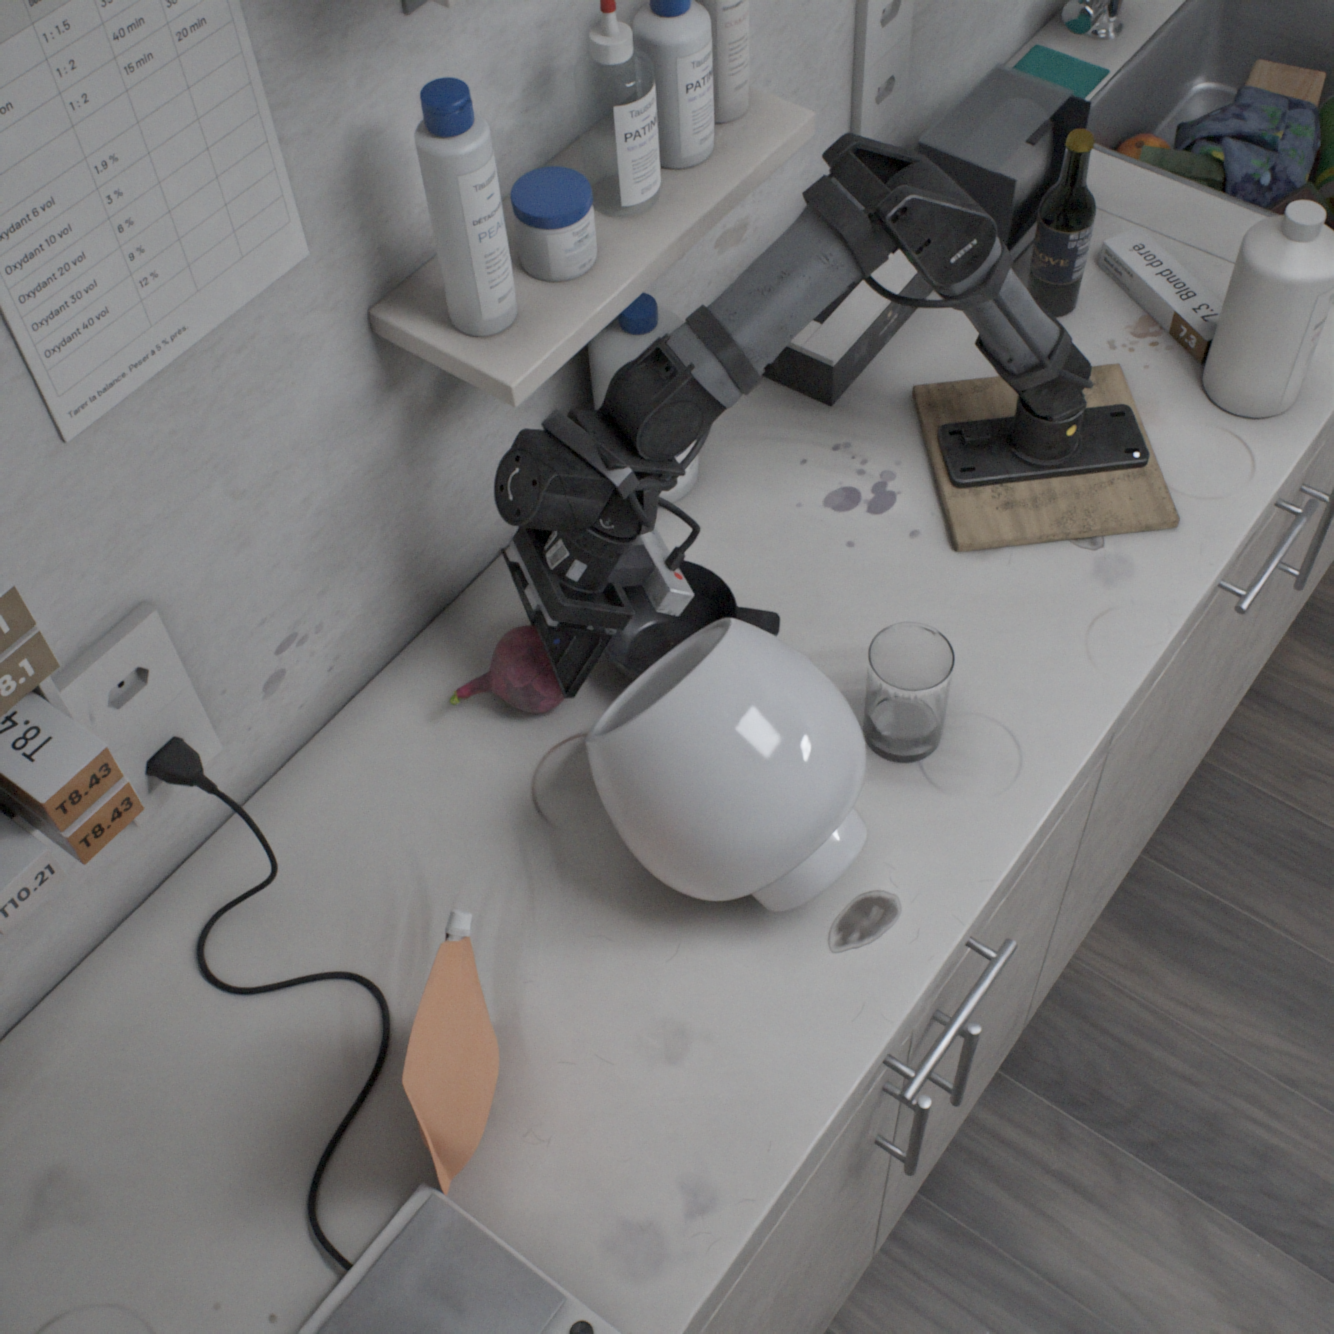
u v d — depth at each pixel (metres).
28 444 1.004
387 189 1.163
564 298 1.206
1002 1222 2.057
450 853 1.337
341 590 1.347
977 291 1.276
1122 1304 1.995
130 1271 1.147
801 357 1.594
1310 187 1.851
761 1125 1.194
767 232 1.661
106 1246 1.158
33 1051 1.247
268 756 1.374
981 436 1.546
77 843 0.928
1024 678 1.420
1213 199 1.787
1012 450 1.539
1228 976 2.243
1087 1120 2.131
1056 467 1.530
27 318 0.956
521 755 1.391
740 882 1.189
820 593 1.483
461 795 1.369
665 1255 1.141
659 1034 1.238
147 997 1.270
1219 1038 2.191
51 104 0.901
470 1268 1.110
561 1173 1.178
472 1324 1.089
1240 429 1.585
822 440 1.595
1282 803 2.400
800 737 1.170
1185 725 1.982
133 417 1.066
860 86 1.656
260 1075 1.229
